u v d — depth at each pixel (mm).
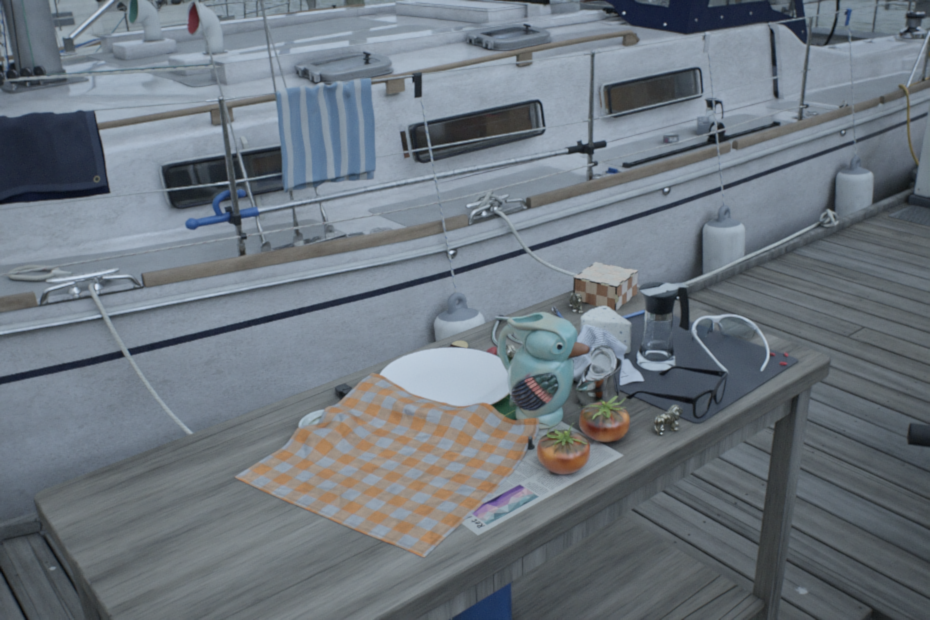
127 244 3518
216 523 1397
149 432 3305
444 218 3789
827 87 6128
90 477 1523
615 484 1462
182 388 3295
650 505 2813
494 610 1904
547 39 4901
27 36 4221
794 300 4210
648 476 1516
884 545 2599
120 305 3061
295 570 1291
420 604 1243
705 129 4967
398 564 1296
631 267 4436
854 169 5387
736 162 4678
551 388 1559
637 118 5076
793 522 2711
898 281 4375
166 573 1293
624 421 1546
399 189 4175
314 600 1233
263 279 3288
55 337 3001
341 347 3573
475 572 1298
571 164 4516
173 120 3695
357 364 3647
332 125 3342
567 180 4252
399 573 1279
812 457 3024
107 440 3234
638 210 4314
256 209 3309
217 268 3198
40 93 4143
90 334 3050
